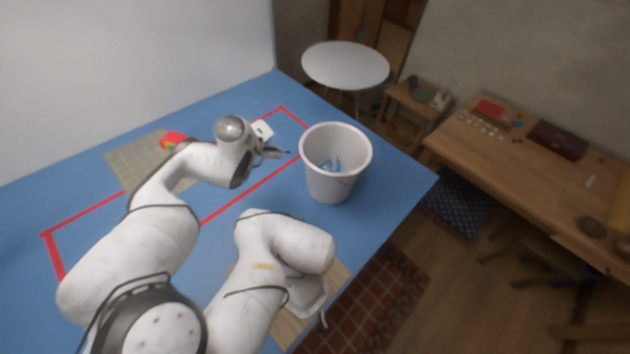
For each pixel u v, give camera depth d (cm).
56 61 87.8
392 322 144.2
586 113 136.4
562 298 159.2
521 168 125.8
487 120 147.3
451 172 200.6
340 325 141.7
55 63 87.9
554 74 137.7
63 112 98.0
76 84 95.6
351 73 173.2
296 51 240.5
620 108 125.9
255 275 39.8
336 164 113.0
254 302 36.1
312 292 73.4
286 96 146.6
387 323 143.7
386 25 412.1
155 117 126.3
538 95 148.0
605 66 122.1
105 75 100.5
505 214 196.1
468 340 141.6
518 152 133.0
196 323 25.3
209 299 78.3
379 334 140.1
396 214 101.7
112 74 102.0
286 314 75.7
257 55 148.1
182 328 23.7
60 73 90.4
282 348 70.4
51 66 87.6
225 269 84.2
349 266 87.5
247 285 37.9
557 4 123.0
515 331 145.9
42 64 85.7
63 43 86.3
